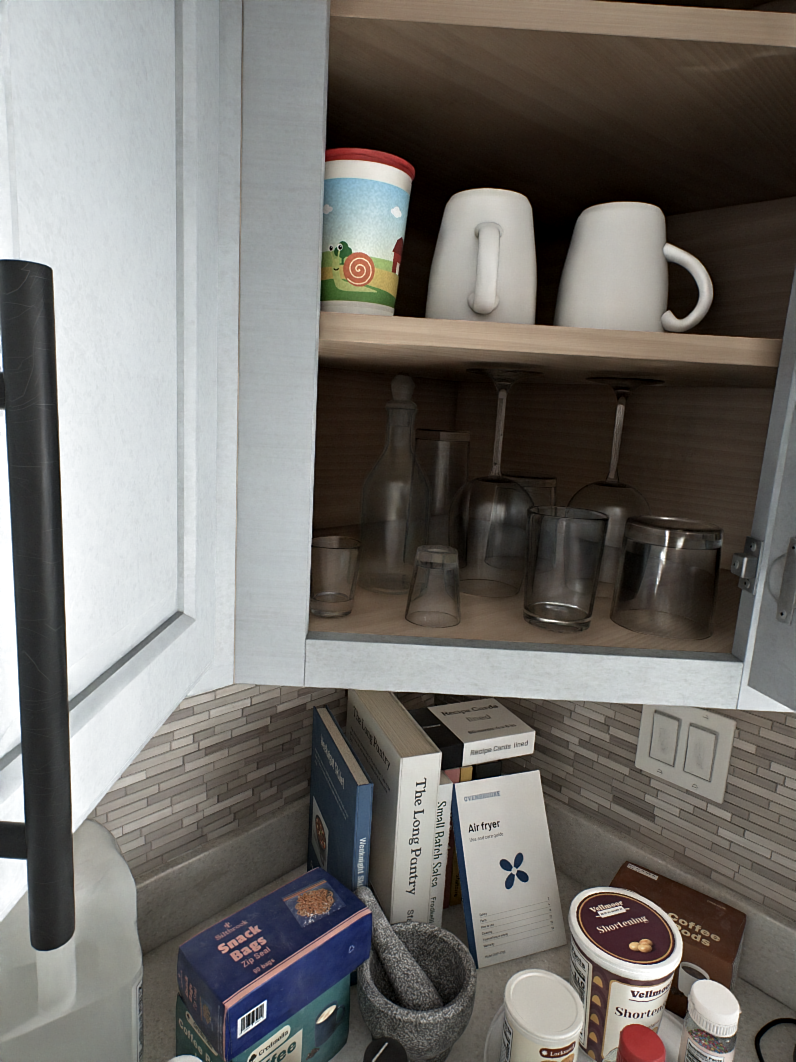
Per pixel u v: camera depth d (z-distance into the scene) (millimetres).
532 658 494
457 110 561
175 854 844
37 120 216
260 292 444
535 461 983
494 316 497
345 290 490
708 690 500
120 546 297
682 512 841
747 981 833
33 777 183
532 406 978
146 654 339
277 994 622
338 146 655
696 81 491
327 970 667
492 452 1036
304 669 495
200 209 367
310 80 420
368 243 482
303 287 443
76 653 264
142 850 808
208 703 841
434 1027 663
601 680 498
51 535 173
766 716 802
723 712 835
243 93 421
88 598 270
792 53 448
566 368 620
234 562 477
